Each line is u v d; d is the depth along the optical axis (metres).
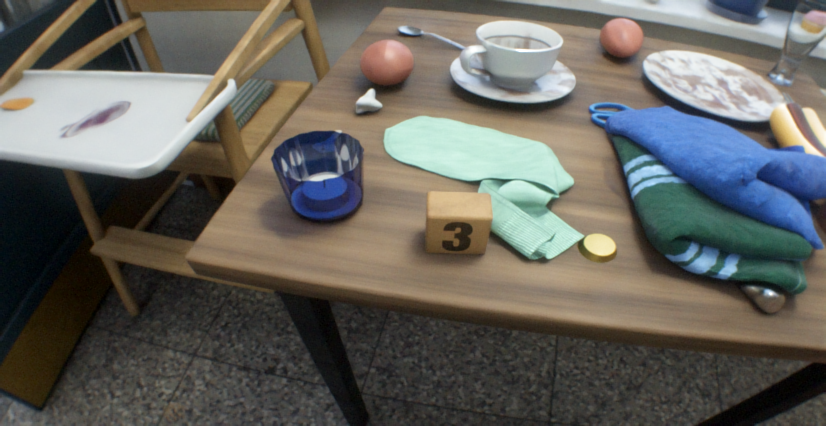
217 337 1.081
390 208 0.403
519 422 0.955
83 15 0.905
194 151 0.747
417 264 0.360
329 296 0.358
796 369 1.026
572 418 0.960
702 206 0.370
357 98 0.529
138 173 0.453
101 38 0.749
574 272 0.357
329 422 0.945
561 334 0.343
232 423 0.928
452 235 0.347
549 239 0.375
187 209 1.391
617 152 0.470
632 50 0.597
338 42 0.961
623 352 1.080
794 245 0.334
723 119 0.530
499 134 0.480
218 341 1.074
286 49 0.995
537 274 0.355
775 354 0.320
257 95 0.826
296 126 0.487
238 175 0.691
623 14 0.753
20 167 0.832
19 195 0.838
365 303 0.356
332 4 0.888
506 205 0.378
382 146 0.464
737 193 0.350
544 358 1.070
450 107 0.519
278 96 0.872
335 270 0.354
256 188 0.417
